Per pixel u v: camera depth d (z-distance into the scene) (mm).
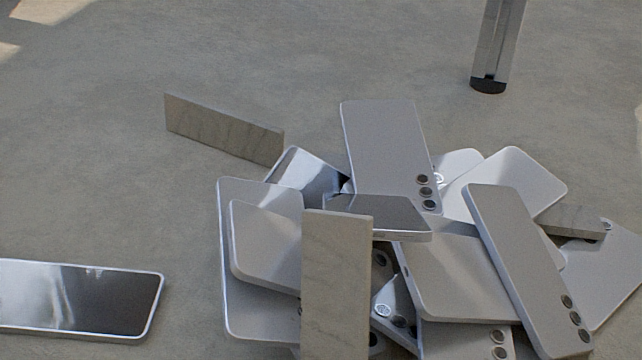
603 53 1098
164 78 940
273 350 595
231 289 553
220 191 616
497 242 609
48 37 1008
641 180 832
